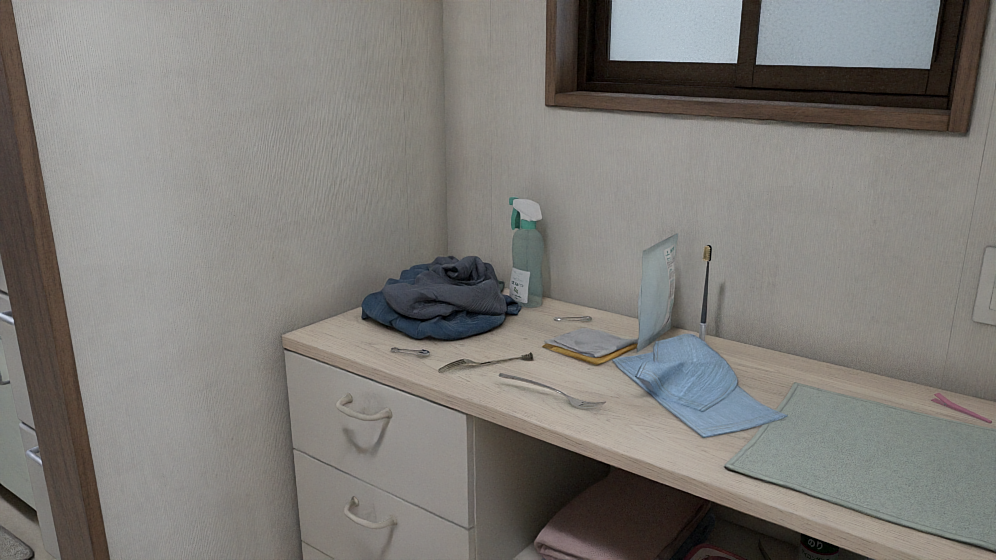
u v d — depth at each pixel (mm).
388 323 1531
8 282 1246
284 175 1480
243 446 1520
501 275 1813
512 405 1241
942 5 1224
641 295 1454
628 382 1320
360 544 1542
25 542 2262
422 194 1788
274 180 1464
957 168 1211
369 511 1498
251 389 1510
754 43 1420
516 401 1254
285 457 1609
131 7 1201
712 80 1511
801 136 1339
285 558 1660
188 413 1411
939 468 1054
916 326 1301
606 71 1641
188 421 1414
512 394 1278
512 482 1421
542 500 1519
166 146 1286
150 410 1350
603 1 1607
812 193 1350
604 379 1331
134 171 1252
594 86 1633
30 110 1109
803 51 1381
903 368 1330
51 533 2032
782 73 1403
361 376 1418
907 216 1269
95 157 1200
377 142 1650
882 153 1269
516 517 1454
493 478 1369
